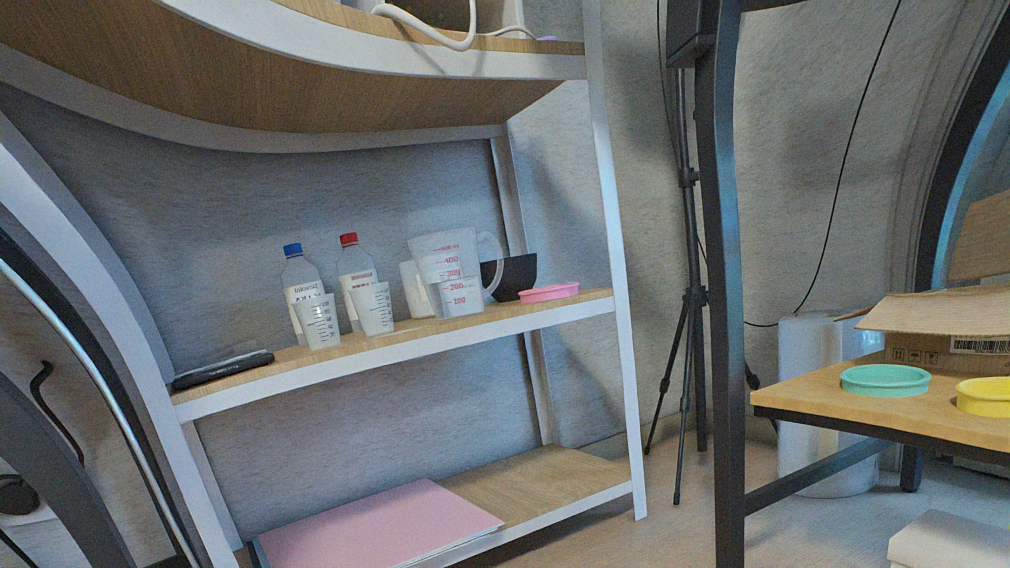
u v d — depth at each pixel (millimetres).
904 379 671
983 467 1070
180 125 828
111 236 840
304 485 1123
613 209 890
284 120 838
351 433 1138
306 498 1133
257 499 1084
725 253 632
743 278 1301
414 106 857
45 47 756
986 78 787
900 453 1139
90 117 817
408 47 672
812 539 971
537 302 915
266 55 685
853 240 1040
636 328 1416
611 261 922
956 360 693
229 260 918
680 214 1369
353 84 751
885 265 998
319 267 1001
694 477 1302
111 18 679
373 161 981
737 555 828
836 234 1063
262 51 679
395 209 1033
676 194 1343
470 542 935
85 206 826
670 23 547
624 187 1265
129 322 613
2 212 806
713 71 548
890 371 691
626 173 1254
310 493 1134
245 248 924
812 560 913
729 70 554
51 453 452
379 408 1151
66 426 878
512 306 924
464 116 955
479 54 712
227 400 701
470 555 970
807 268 1152
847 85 964
